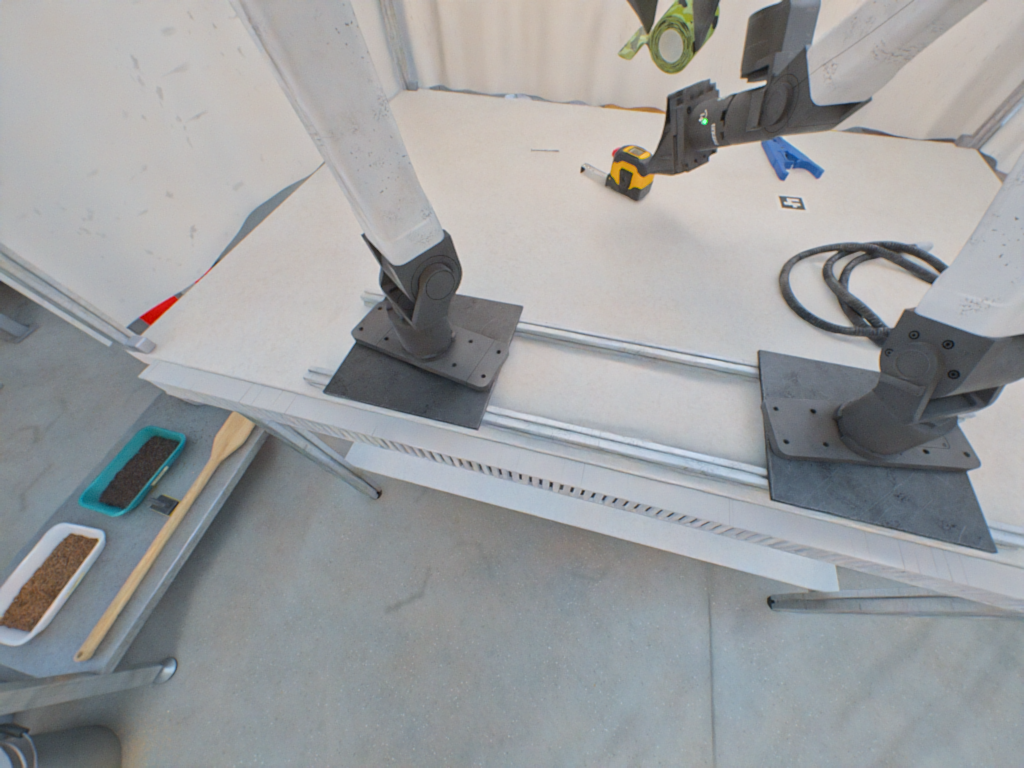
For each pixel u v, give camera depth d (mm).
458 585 1044
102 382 1426
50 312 1628
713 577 1050
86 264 452
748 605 1012
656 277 550
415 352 415
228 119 575
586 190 676
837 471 362
